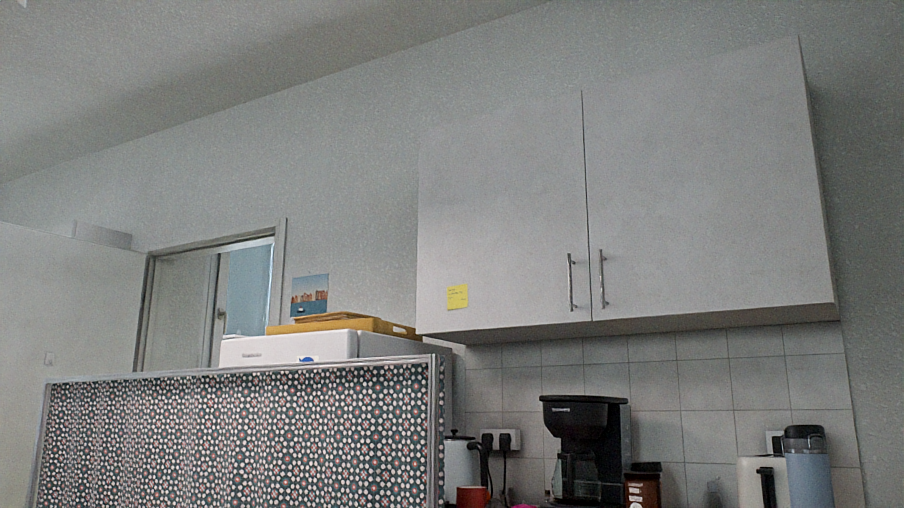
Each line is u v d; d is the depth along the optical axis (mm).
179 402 2195
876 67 1986
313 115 3185
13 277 3023
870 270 1885
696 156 1868
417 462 1657
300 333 2096
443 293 2201
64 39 2908
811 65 2081
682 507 1997
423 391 1691
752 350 1989
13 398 2956
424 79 2877
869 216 1914
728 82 1866
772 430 1918
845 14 2061
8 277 3007
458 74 2788
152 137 3833
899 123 1924
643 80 1998
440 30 2826
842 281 1914
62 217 4150
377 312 2743
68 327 3182
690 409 2043
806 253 1675
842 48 2045
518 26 2683
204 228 3423
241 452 1982
